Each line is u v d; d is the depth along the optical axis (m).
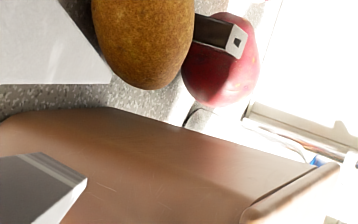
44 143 0.304
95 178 0.279
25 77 0.052
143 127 0.365
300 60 0.692
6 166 0.077
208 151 0.335
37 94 0.351
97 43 0.388
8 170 0.076
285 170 0.328
